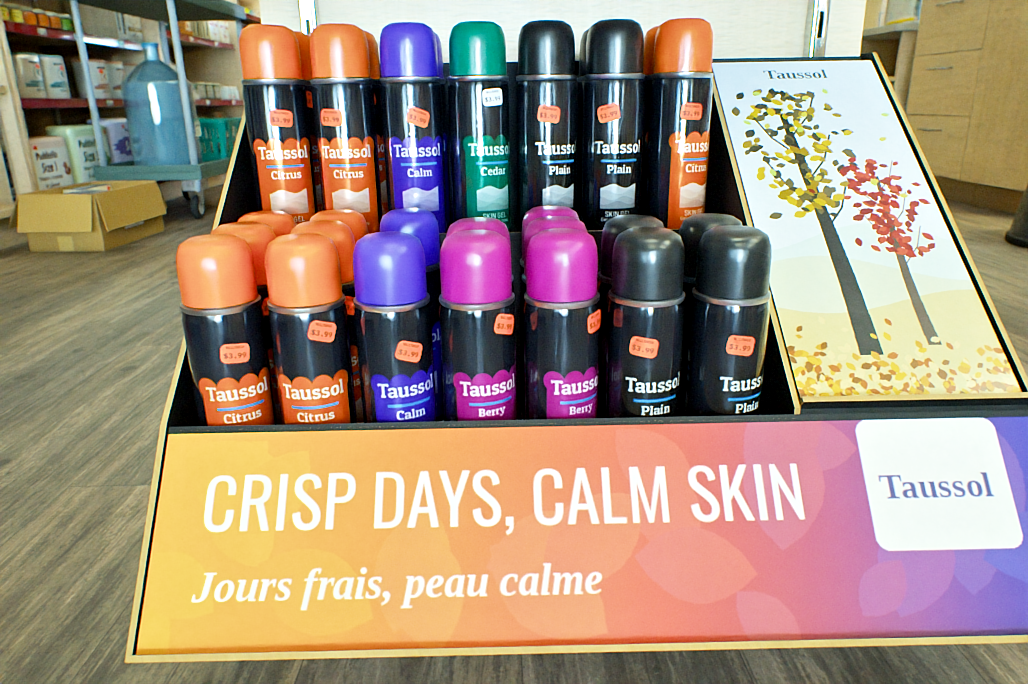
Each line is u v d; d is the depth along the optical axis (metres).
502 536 0.477
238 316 0.495
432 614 0.460
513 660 0.609
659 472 0.492
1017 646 0.616
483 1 0.740
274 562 0.471
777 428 0.502
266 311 0.553
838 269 0.577
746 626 0.458
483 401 0.508
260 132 0.626
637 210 0.662
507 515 0.482
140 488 0.894
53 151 2.695
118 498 0.872
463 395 0.509
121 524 0.817
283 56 0.614
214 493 0.486
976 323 0.549
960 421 0.504
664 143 0.639
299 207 0.651
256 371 0.513
